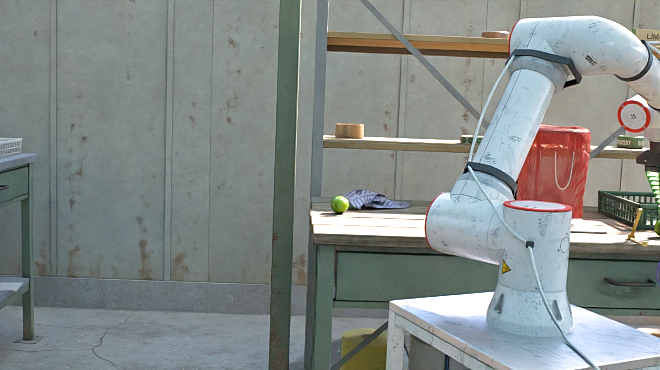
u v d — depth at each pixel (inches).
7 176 122.22
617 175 156.69
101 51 151.54
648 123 68.07
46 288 156.64
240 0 150.95
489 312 51.80
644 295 74.45
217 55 152.12
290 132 113.35
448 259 73.60
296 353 134.93
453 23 152.35
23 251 133.30
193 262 156.96
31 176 132.65
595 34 55.67
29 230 132.89
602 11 152.68
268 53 152.29
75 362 125.91
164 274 156.89
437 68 153.34
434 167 155.69
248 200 155.69
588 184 156.78
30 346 132.57
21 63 151.48
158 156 154.25
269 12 151.35
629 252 73.00
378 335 101.32
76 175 154.35
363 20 151.92
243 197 155.59
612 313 74.76
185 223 155.97
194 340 139.69
